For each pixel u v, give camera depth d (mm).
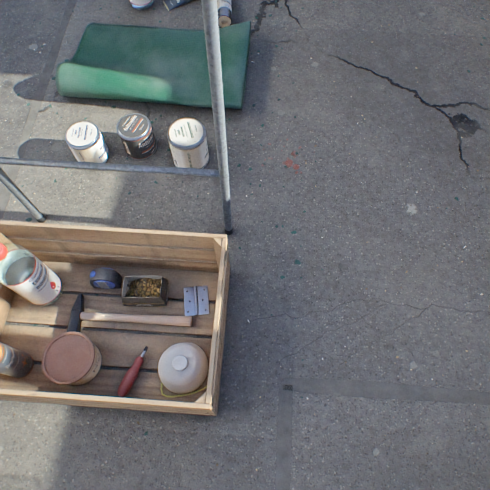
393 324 1069
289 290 1106
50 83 1411
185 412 930
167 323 1044
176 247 998
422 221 1194
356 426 969
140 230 933
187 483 920
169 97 1309
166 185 1243
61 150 1295
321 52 1475
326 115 1356
